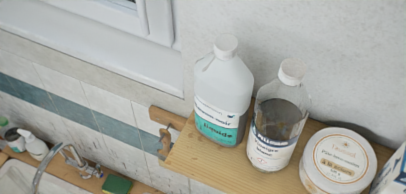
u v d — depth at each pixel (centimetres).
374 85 72.4
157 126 120.2
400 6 58.3
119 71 104.9
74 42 107.4
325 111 83.6
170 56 105.6
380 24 62.0
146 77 102.5
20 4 113.5
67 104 134.7
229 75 66.1
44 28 109.5
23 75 130.7
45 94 135.6
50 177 167.5
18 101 151.2
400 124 77.6
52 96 134.5
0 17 111.2
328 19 65.2
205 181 80.3
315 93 80.5
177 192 158.6
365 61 68.9
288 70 59.6
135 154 145.1
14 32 111.3
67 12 112.3
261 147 73.1
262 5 68.5
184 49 86.5
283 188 79.5
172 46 105.6
